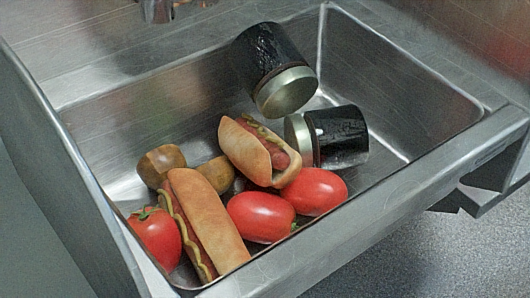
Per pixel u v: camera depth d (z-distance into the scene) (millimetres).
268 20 702
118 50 641
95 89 602
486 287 1478
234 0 703
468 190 808
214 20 697
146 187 683
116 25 621
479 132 583
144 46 655
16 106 436
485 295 1462
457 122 649
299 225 656
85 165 340
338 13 728
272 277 458
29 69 588
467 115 632
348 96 787
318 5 731
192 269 610
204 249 573
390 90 715
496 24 591
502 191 687
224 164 651
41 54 586
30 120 409
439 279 1488
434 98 661
